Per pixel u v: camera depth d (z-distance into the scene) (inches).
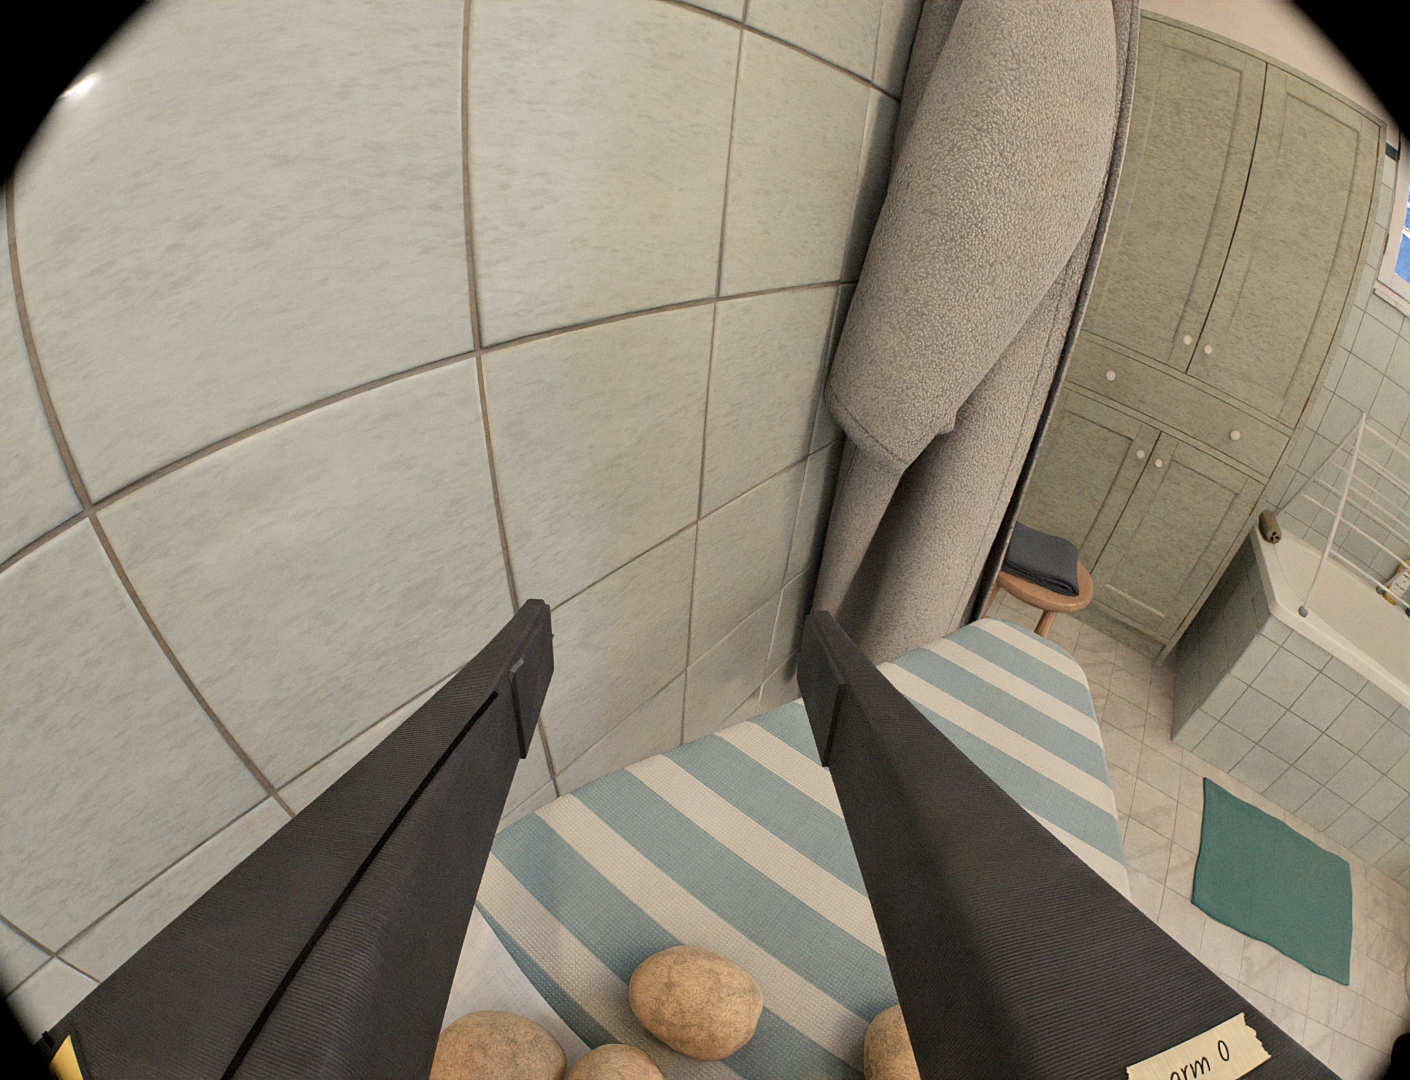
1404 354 35.09
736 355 13.49
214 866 7.37
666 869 9.79
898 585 21.24
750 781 11.41
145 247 3.61
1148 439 54.88
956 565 20.20
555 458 10.51
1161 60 32.51
